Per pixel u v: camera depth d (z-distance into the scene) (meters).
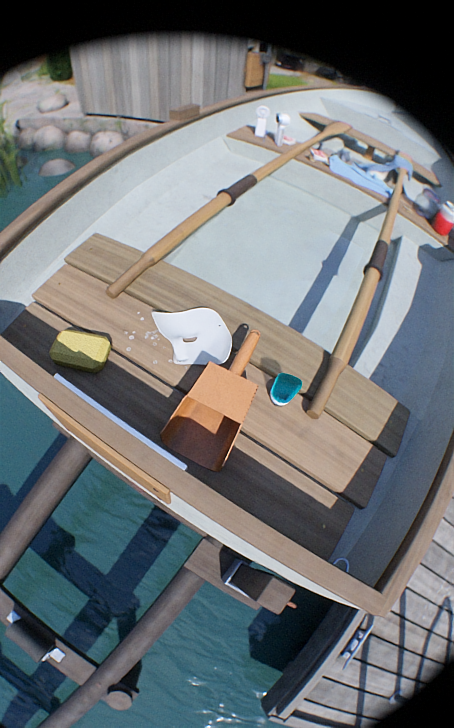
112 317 0.779
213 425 0.674
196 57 1.559
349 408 0.688
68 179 0.787
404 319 0.927
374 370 0.850
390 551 0.476
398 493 0.587
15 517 1.112
